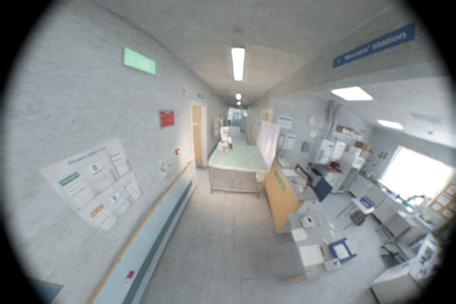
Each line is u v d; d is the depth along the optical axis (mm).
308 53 555
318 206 1174
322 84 566
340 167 2078
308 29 301
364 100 750
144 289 417
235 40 633
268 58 881
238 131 10291
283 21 313
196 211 1832
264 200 2247
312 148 2244
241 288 679
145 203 816
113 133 450
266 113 2837
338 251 502
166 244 1071
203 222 1626
